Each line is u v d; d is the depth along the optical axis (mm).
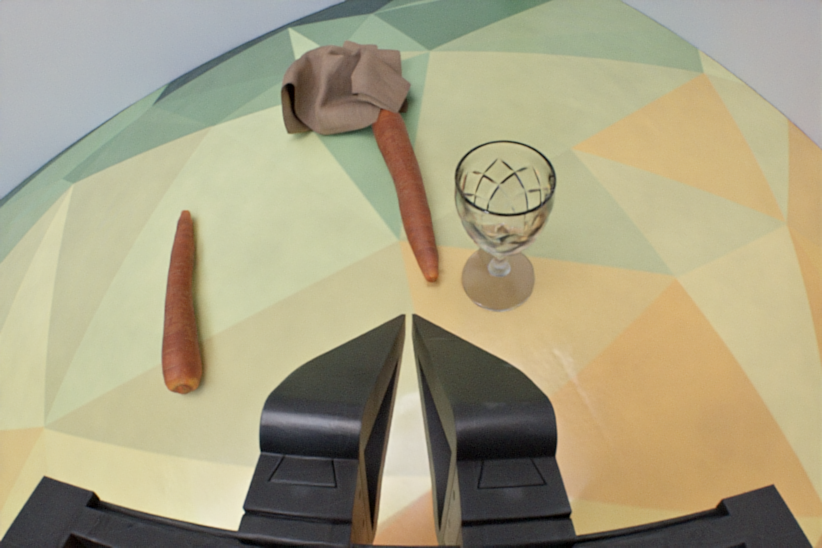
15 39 339
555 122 320
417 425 223
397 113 323
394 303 264
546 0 434
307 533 56
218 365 264
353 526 59
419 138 336
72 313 318
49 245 380
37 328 320
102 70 438
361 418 69
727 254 233
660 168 278
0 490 237
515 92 347
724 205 251
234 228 325
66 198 420
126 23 408
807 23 212
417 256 264
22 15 323
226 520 210
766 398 183
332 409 70
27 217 428
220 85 458
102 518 53
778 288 212
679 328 218
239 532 55
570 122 317
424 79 379
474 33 411
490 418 68
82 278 338
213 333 278
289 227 313
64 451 248
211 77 477
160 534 53
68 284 339
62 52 389
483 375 84
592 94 331
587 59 359
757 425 177
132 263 331
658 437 191
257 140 379
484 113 339
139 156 419
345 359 95
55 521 50
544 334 235
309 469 66
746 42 285
